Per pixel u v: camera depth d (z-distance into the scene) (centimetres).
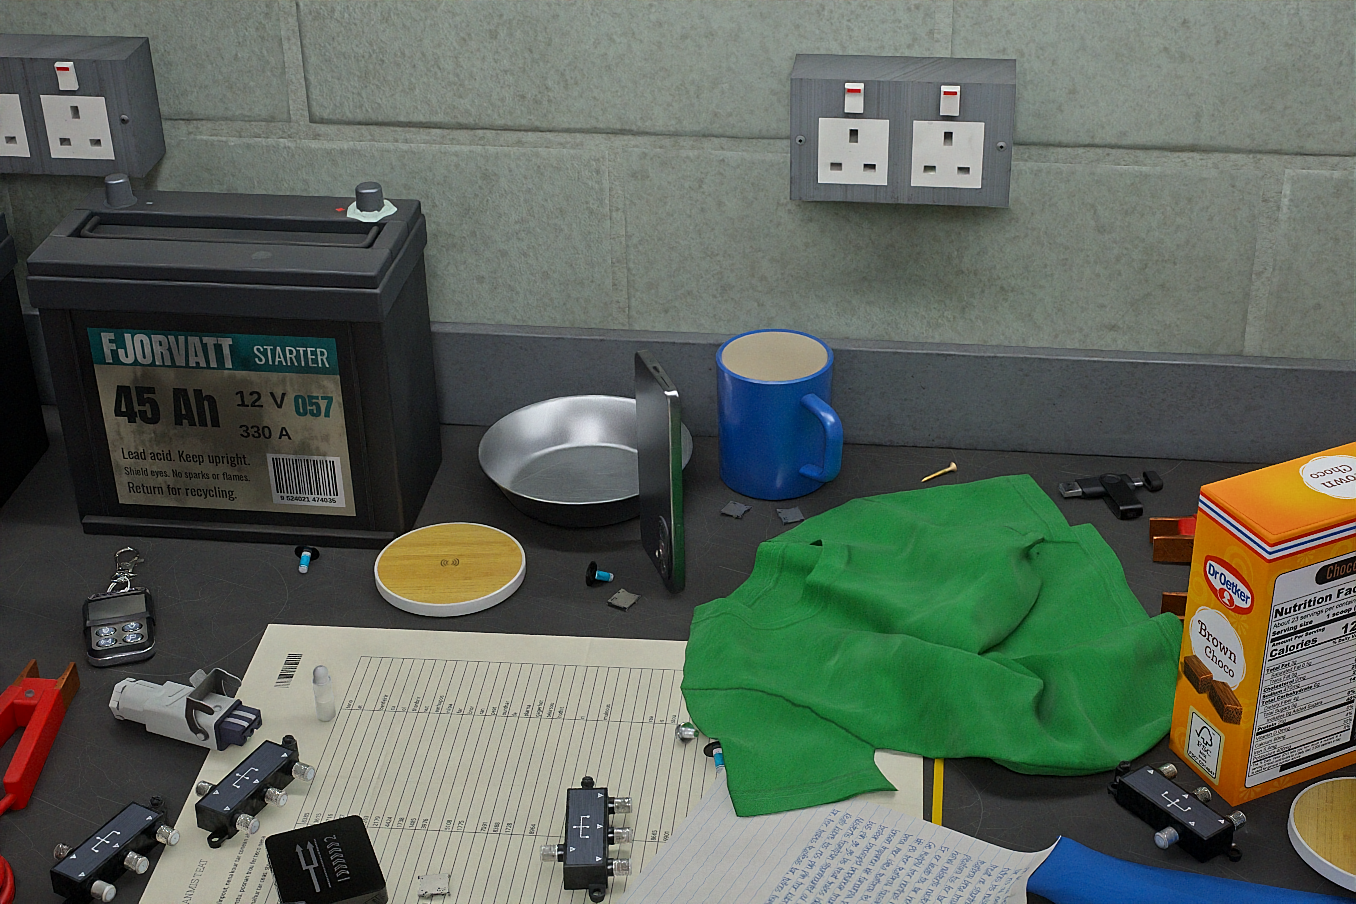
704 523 144.0
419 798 119.2
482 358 153.3
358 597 137.1
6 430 147.6
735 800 117.7
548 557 140.7
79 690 128.9
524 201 148.3
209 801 116.7
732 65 141.1
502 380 154.0
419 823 117.4
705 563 139.7
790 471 145.0
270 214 140.0
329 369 136.0
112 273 134.2
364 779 120.8
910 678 124.2
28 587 138.9
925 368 148.9
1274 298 144.4
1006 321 148.0
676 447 130.4
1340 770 119.8
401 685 128.5
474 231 150.0
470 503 146.9
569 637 132.6
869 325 149.6
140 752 123.5
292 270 132.5
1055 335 148.1
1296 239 142.0
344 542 141.9
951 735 120.5
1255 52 135.8
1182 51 136.4
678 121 143.6
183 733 123.4
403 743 123.6
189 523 143.4
